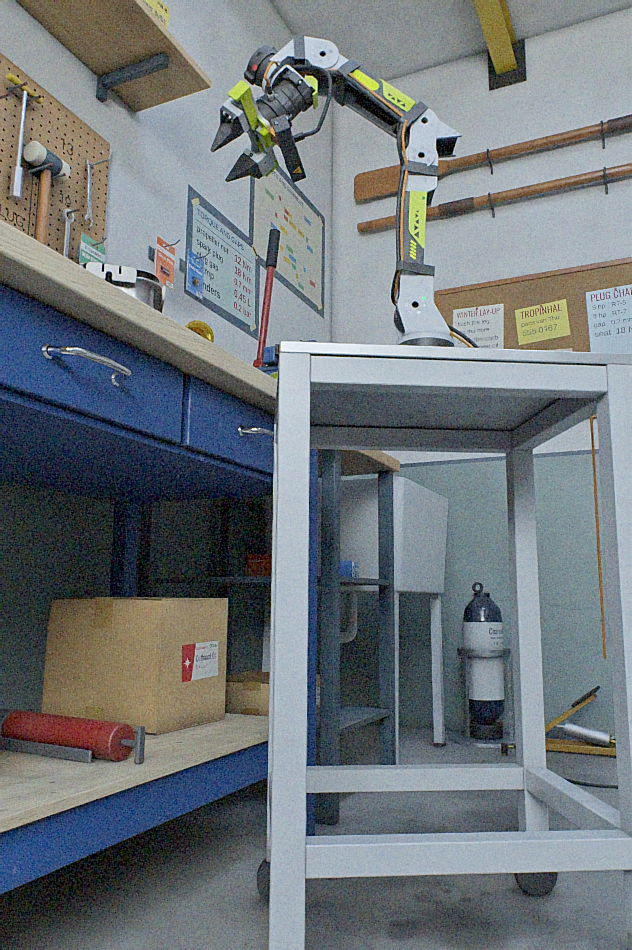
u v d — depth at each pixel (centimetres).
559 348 288.5
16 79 163.6
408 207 119.2
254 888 125.9
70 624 146.5
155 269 206.2
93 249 181.7
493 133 316.1
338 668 169.4
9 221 163.0
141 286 111.5
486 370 96.6
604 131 290.4
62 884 127.2
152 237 214.6
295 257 303.2
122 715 137.0
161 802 109.1
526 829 124.1
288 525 90.7
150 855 142.0
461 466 298.8
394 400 116.5
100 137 192.9
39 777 101.1
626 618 92.5
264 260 278.0
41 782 98.3
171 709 137.1
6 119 164.1
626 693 91.1
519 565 131.5
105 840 97.9
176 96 204.0
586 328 285.3
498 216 309.2
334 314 334.7
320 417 127.5
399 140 118.5
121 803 101.2
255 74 125.1
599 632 267.6
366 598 306.9
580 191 296.2
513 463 134.6
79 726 114.2
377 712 193.6
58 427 101.5
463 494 296.7
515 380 96.8
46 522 170.3
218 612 152.4
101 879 129.6
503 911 117.2
